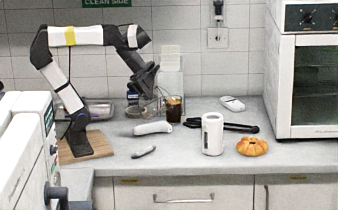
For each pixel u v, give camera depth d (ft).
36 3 8.040
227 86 8.458
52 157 5.040
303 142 7.129
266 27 7.721
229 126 7.590
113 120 7.855
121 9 8.054
